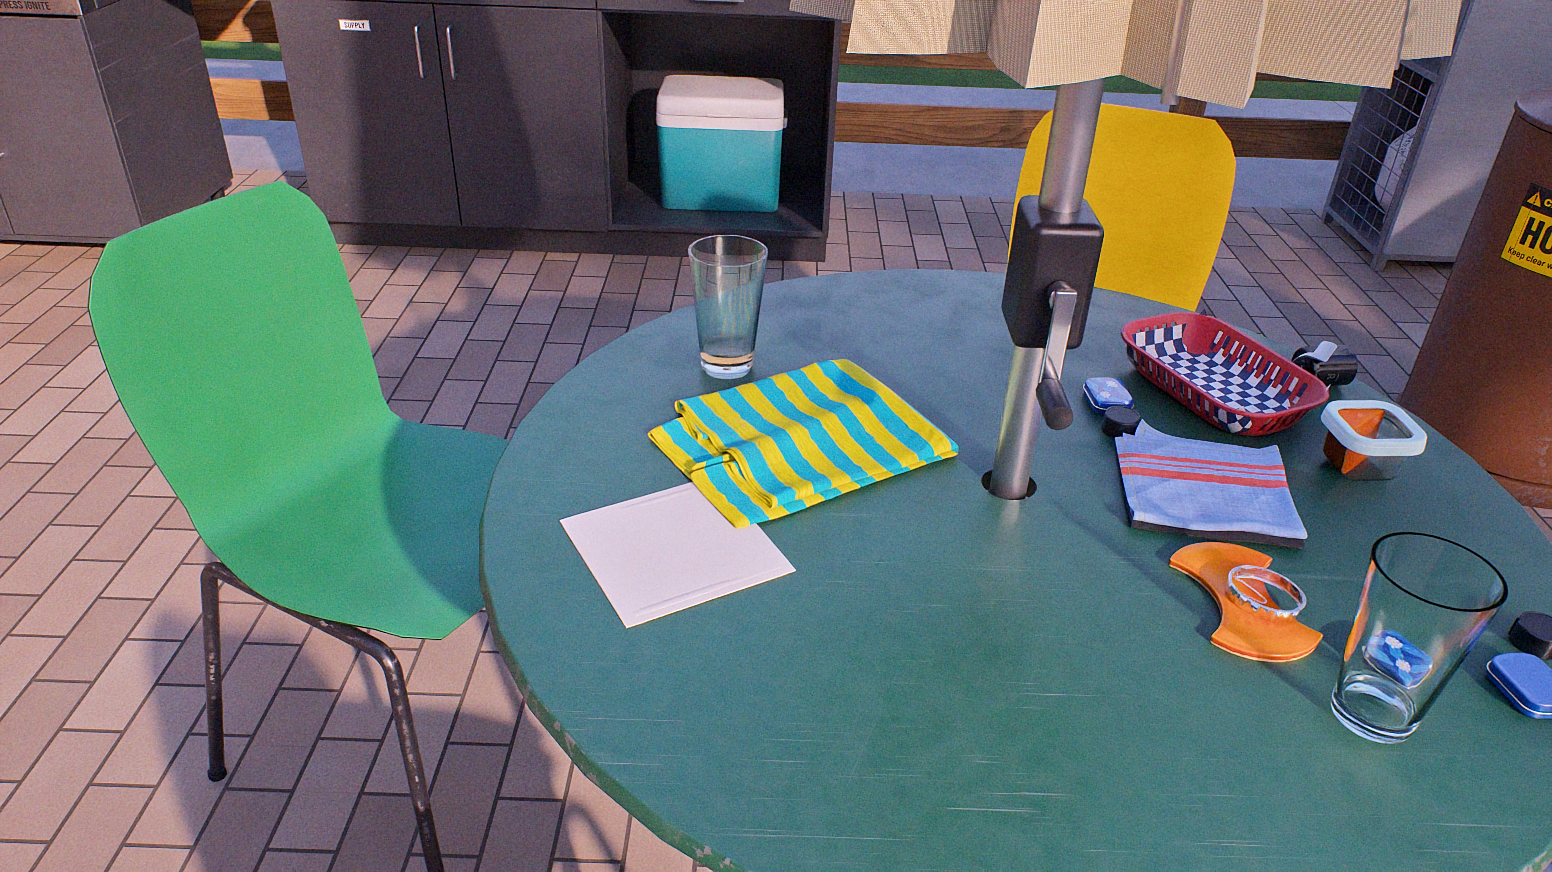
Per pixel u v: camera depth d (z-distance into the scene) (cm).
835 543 103.7
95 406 253.5
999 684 89.1
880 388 123.8
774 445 114.2
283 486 154.9
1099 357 136.1
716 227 323.9
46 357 271.4
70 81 281.2
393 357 277.0
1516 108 223.2
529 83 299.5
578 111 303.5
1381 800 80.6
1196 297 197.0
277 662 188.1
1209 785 81.2
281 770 169.2
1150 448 117.6
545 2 288.1
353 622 130.6
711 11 288.7
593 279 318.8
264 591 135.6
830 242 347.1
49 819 160.5
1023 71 69.1
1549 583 102.2
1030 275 94.9
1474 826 78.9
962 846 76.1
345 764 170.5
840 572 100.2
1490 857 76.8
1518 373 228.5
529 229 330.0
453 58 292.7
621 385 126.7
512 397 262.8
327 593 136.0
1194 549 103.2
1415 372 254.9
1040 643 93.3
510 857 157.7
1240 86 66.3
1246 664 92.0
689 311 142.9
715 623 94.0
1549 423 229.5
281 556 142.7
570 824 162.7
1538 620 94.8
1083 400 127.3
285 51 296.0
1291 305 319.6
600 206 318.3
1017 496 111.5
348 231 331.2
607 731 83.7
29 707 178.0
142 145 301.5
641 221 325.8
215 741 162.2
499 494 108.4
